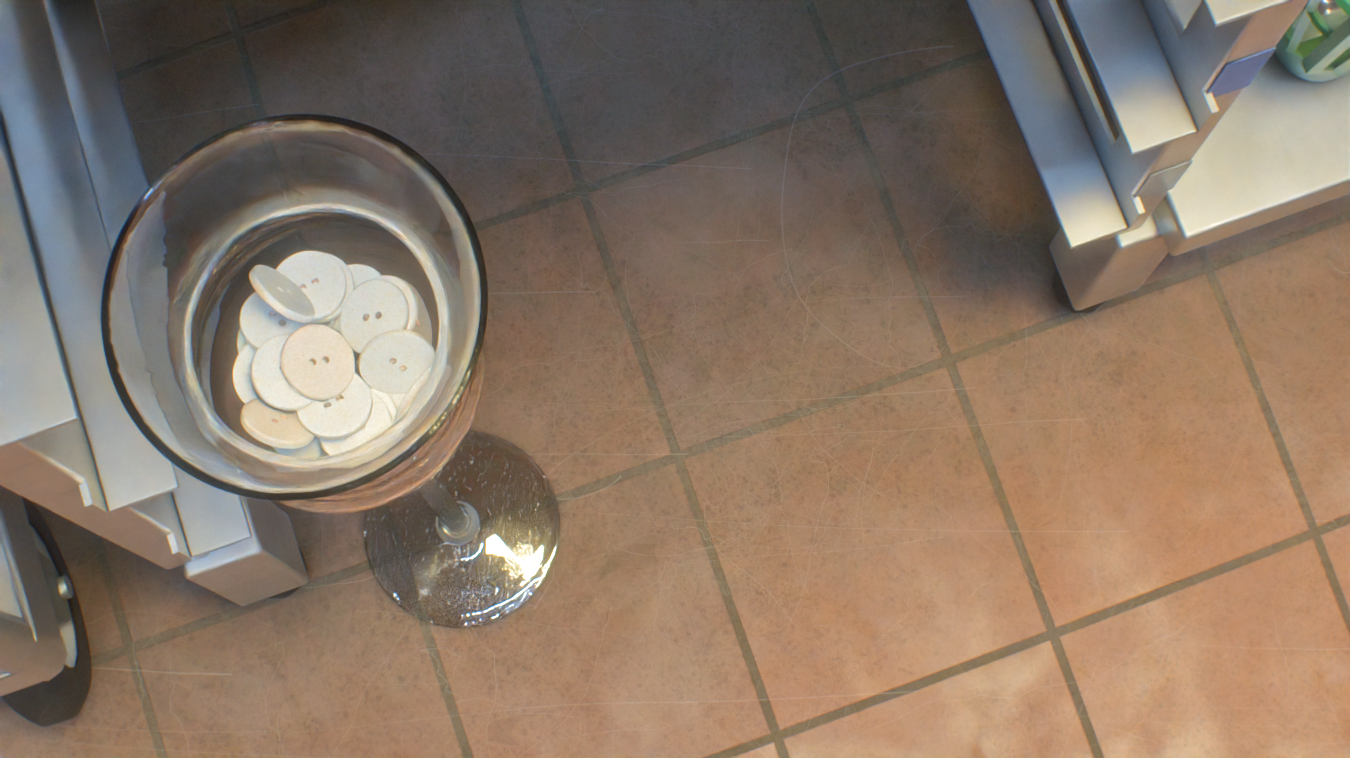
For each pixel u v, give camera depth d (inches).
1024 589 40.87
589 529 41.25
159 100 43.32
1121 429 41.54
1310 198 35.39
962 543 41.09
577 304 42.24
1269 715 40.25
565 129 43.04
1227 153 35.36
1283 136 35.42
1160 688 40.41
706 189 42.72
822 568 41.02
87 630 40.92
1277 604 40.73
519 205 42.70
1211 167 35.31
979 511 41.22
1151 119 29.44
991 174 42.72
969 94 43.10
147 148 43.09
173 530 32.66
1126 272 38.39
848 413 41.68
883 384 41.80
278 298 25.12
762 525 41.22
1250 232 42.39
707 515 41.28
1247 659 40.50
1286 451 41.39
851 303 42.17
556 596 40.97
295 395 25.49
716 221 42.57
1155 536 41.06
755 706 40.45
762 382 41.84
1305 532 41.03
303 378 25.43
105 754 40.38
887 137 42.92
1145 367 41.81
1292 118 35.49
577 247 42.49
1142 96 29.52
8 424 23.59
